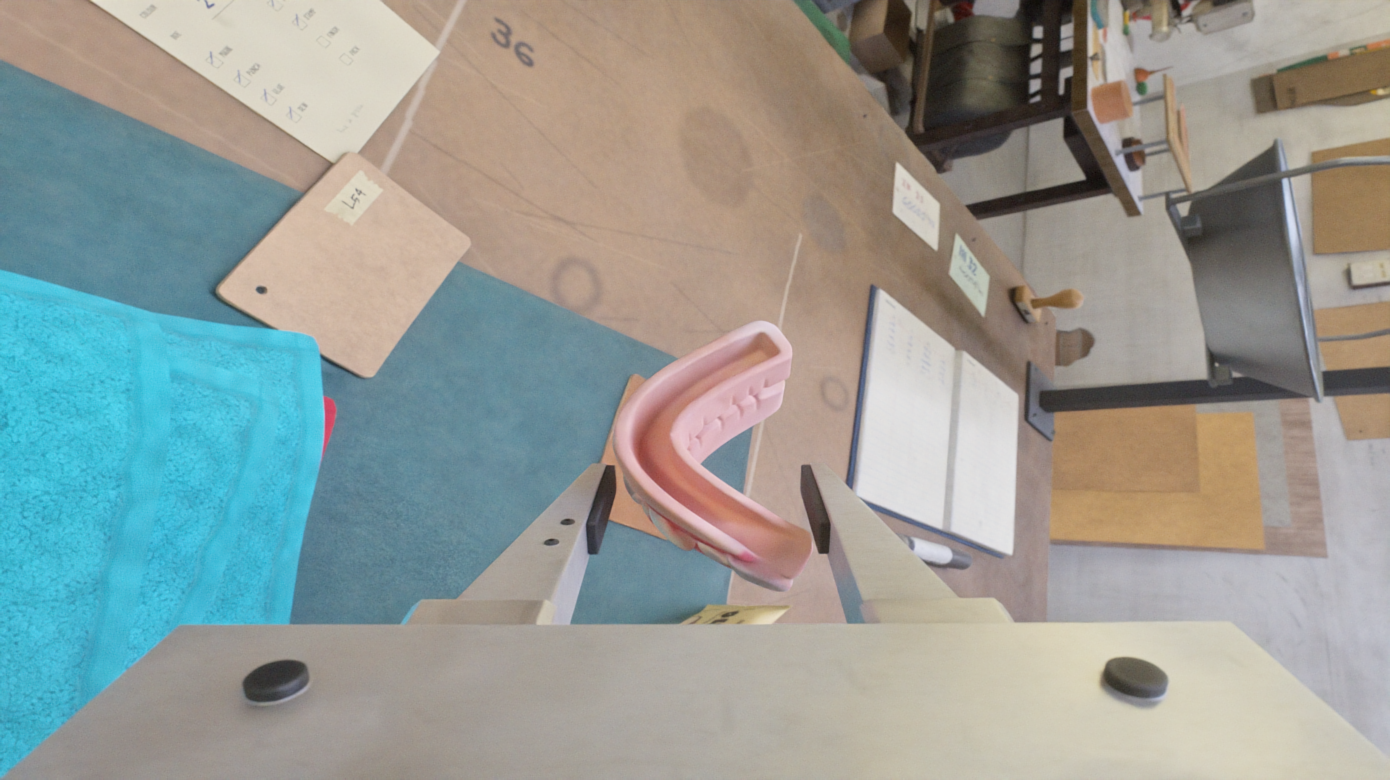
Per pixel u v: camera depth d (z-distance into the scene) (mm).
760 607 467
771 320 590
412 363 361
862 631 94
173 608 244
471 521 375
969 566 761
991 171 3711
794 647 91
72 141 271
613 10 495
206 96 307
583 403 437
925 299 809
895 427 706
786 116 641
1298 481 2817
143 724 78
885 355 708
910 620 109
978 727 78
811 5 2481
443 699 82
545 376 419
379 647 91
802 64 672
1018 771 72
